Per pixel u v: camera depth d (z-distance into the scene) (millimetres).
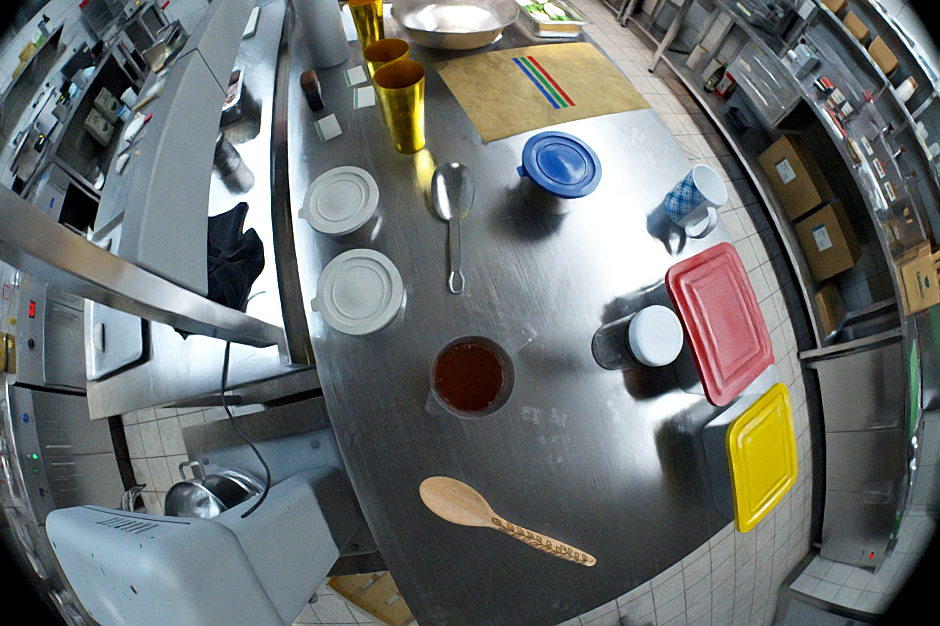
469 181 487
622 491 387
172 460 1059
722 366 355
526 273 471
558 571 350
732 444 321
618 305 464
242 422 706
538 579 346
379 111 547
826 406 1072
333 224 417
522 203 502
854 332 1039
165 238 202
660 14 1778
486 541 364
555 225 495
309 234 473
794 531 997
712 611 883
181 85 222
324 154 516
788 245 1312
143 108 616
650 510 377
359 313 386
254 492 530
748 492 301
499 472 394
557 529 371
